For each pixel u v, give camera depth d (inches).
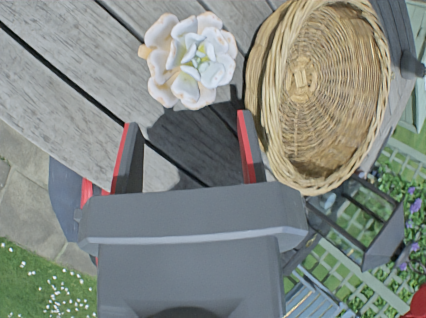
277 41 7.82
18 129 7.97
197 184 13.57
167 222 4.26
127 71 9.41
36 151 33.48
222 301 3.56
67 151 9.50
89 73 8.67
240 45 11.32
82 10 7.36
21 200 34.67
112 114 10.92
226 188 4.51
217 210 4.31
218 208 4.33
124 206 4.47
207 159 13.15
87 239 4.20
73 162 9.82
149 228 4.22
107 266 3.97
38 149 33.55
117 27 8.39
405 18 18.30
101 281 3.82
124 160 5.67
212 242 4.11
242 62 11.76
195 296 3.64
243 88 12.43
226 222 4.18
